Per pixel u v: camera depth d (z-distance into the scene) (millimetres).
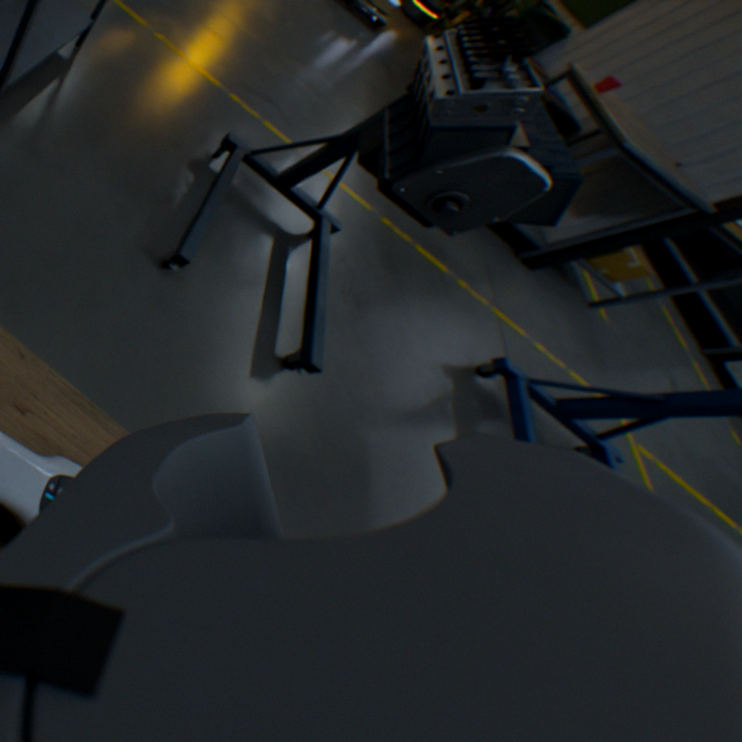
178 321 1634
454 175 1116
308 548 52
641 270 3041
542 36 4738
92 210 1743
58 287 1498
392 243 2573
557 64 4272
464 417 2025
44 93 1989
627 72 3570
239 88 2788
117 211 1796
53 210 1662
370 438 1724
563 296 3186
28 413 390
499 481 61
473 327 2461
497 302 2728
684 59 3241
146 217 1847
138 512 66
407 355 2089
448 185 1139
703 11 3383
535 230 3142
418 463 1760
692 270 4276
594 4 4361
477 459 71
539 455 75
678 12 3556
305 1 4291
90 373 1385
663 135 3001
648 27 3692
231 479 97
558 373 2585
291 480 1483
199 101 2506
